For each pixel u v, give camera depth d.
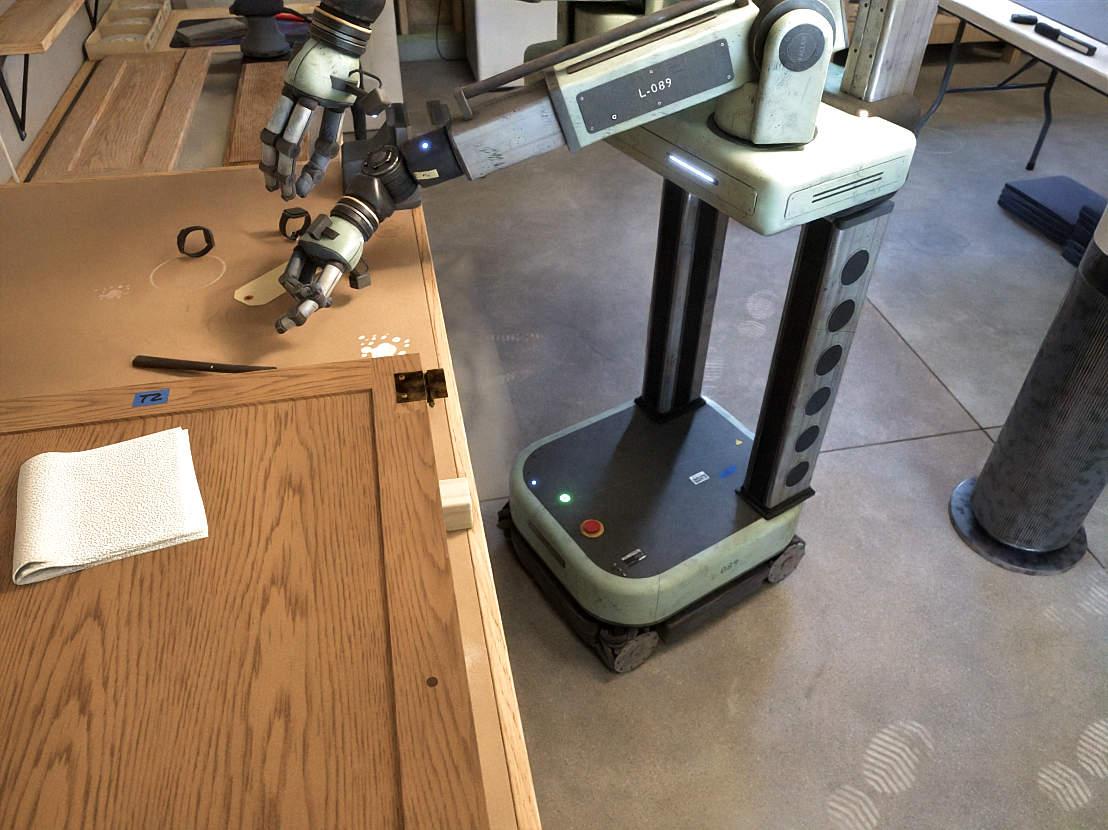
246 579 0.738
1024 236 3.194
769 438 1.639
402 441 0.869
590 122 1.071
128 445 0.857
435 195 3.371
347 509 0.803
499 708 0.705
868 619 1.857
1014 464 1.877
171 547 0.764
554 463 1.840
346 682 0.664
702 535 1.690
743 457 1.864
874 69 1.165
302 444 0.871
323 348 1.084
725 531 1.699
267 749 0.621
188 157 1.645
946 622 1.854
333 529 0.784
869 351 2.616
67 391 1.011
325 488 0.824
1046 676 1.753
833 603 1.889
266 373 0.951
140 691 0.654
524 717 1.669
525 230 3.165
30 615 0.706
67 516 0.778
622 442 1.895
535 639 1.806
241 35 2.214
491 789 0.653
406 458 0.850
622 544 1.669
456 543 0.841
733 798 1.551
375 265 1.240
